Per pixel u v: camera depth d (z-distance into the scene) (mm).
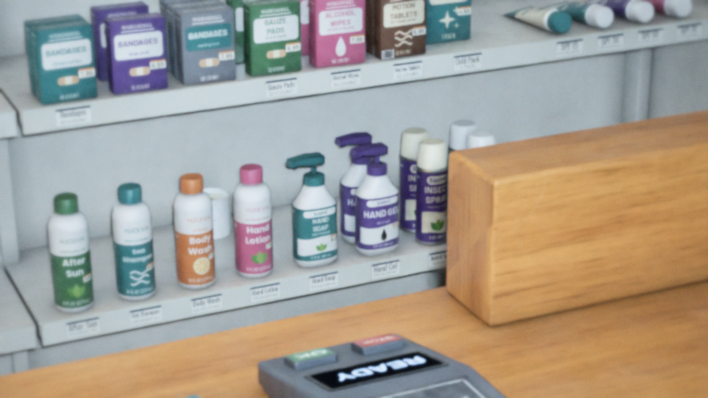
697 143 1083
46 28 1983
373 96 2529
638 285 1100
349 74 2171
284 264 2293
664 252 1100
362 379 899
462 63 2246
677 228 1097
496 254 1036
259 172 2197
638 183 1068
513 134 2676
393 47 2204
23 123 1991
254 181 2197
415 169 2367
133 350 1030
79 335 2131
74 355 2457
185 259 2190
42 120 2000
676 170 1078
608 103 2742
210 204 2178
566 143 1084
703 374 993
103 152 2357
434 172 2312
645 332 1051
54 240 2097
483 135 2345
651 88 2709
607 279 1086
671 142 1084
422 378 894
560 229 1052
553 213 1045
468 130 2385
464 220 1064
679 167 1079
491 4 2516
